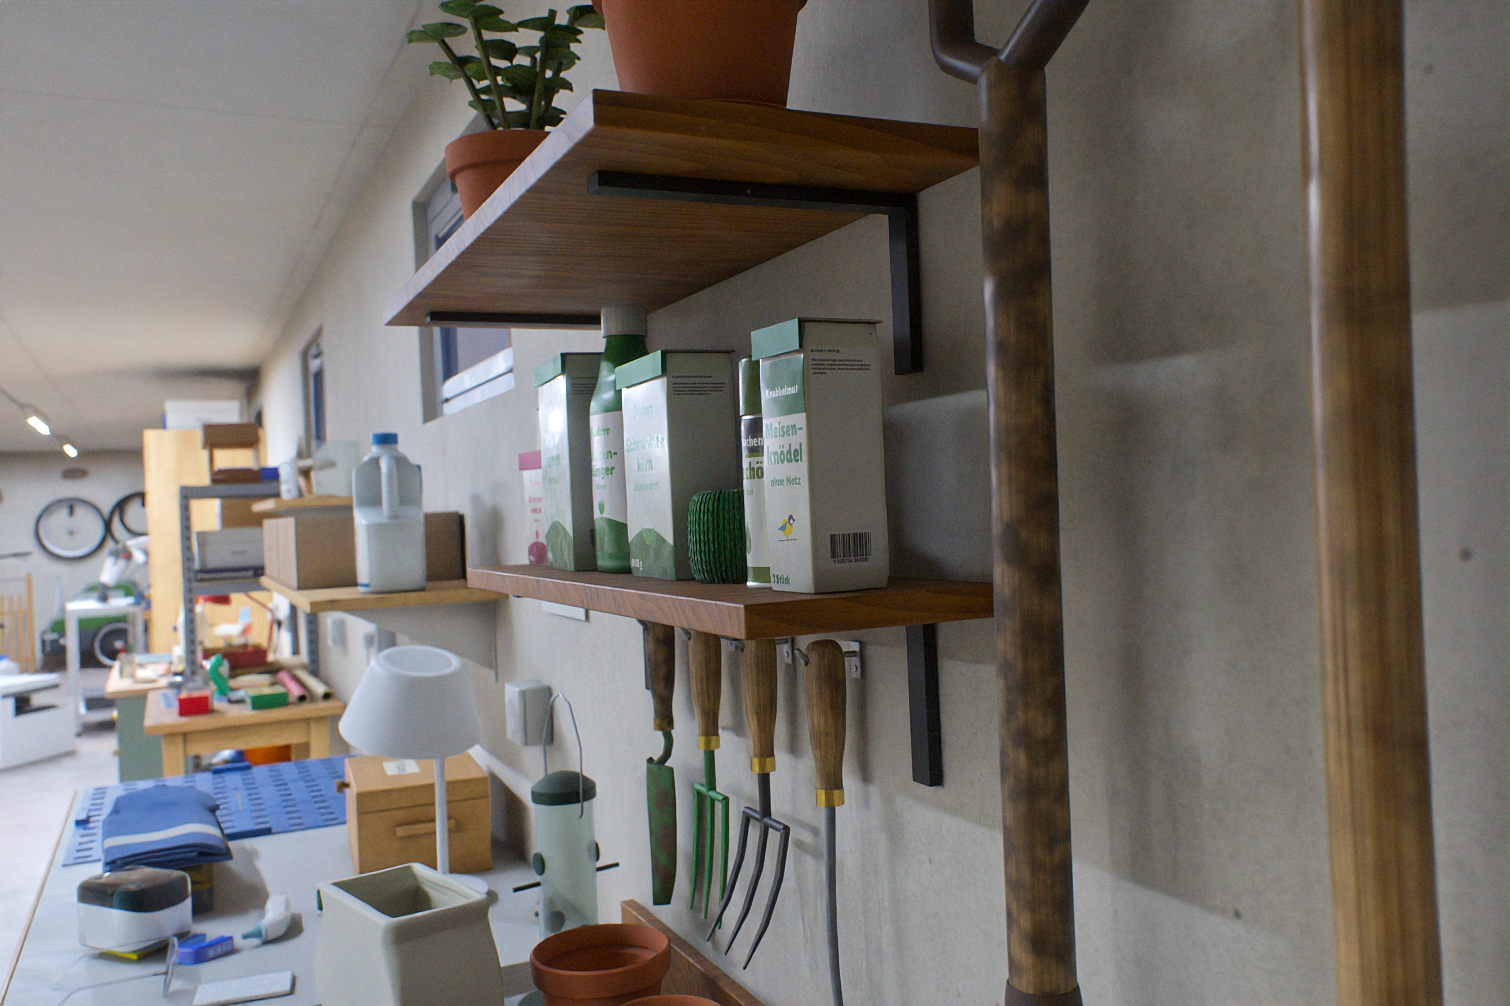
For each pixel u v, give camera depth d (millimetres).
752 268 1169
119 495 13811
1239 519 650
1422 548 557
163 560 6676
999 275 683
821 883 1093
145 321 5366
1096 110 735
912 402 928
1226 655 662
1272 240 624
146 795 2109
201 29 2252
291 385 5417
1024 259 678
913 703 921
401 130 2778
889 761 979
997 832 854
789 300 1103
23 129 2777
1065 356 768
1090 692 760
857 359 820
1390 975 486
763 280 1149
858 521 818
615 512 1156
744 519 940
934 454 904
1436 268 546
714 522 943
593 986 1189
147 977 1596
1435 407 549
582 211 916
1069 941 682
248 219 3646
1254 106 631
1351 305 487
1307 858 621
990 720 855
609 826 1633
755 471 880
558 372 1248
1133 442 718
